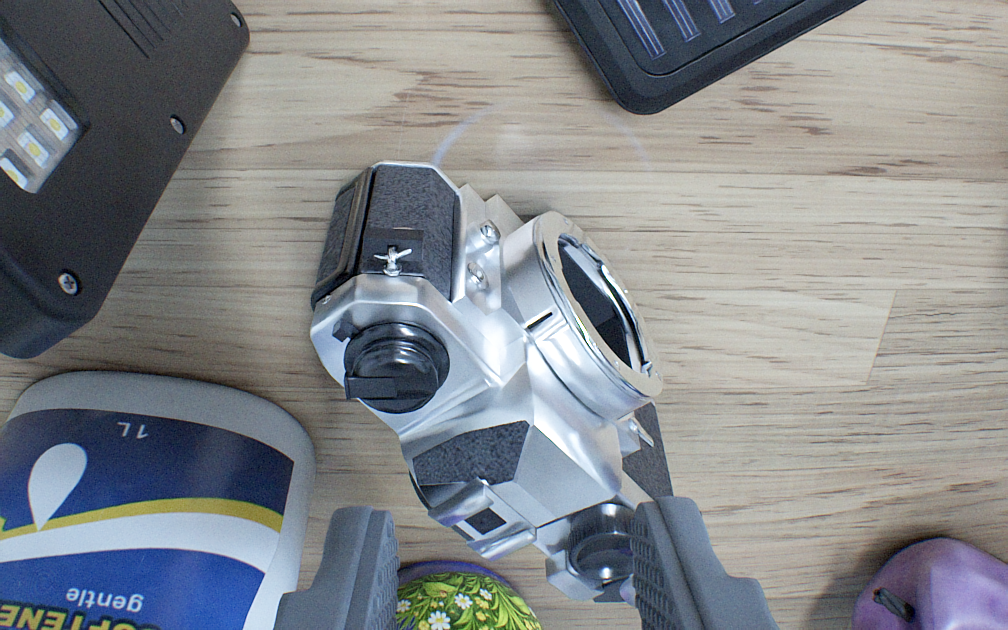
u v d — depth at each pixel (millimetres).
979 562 325
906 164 263
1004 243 278
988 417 322
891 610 324
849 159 262
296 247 279
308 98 252
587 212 272
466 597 331
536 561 363
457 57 246
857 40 241
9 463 266
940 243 278
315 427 321
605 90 251
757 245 279
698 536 160
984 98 250
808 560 366
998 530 361
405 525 350
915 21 238
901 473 337
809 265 283
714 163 263
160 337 299
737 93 251
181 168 264
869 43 242
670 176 266
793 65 246
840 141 259
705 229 275
